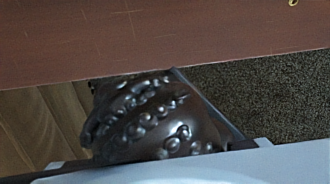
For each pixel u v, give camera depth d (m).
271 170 0.098
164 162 0.106
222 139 0.204
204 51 0.405
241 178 0.060
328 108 1.424
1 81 0.376
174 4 0.369
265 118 1.399
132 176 0.055
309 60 1.287
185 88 0.150
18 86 0.383
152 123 0.130
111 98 0.132
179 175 0.055
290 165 0.101
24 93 0.715
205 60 0.411
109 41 0.376
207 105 0.227
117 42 0.379
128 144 0.127
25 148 0.719
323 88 1.371
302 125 1.447
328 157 0.105
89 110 1.016
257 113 1.369
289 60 1.277
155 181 0.053
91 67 0.388
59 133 0.854
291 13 0.400
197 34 0.392
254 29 0.402
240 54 0.415
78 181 0.094
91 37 0.370
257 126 1.409
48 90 0.836
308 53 1.271
